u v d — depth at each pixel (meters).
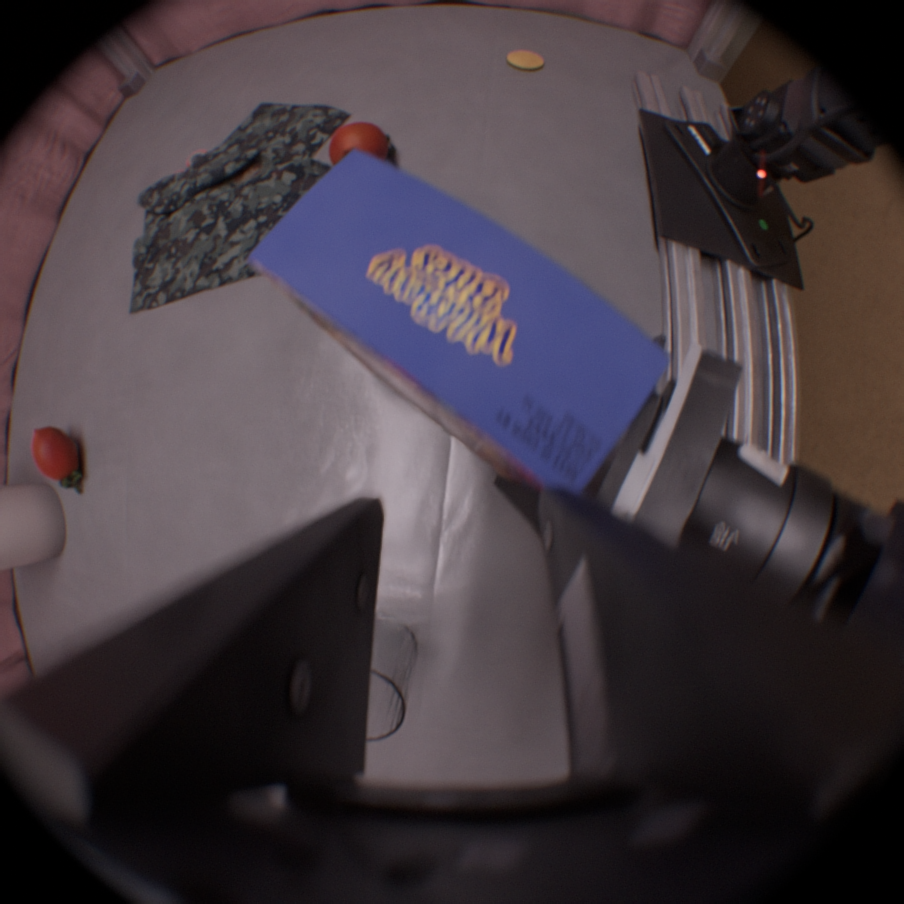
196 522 0.322
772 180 0.192
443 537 0.311
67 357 0.332
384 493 0.313
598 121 0.303
